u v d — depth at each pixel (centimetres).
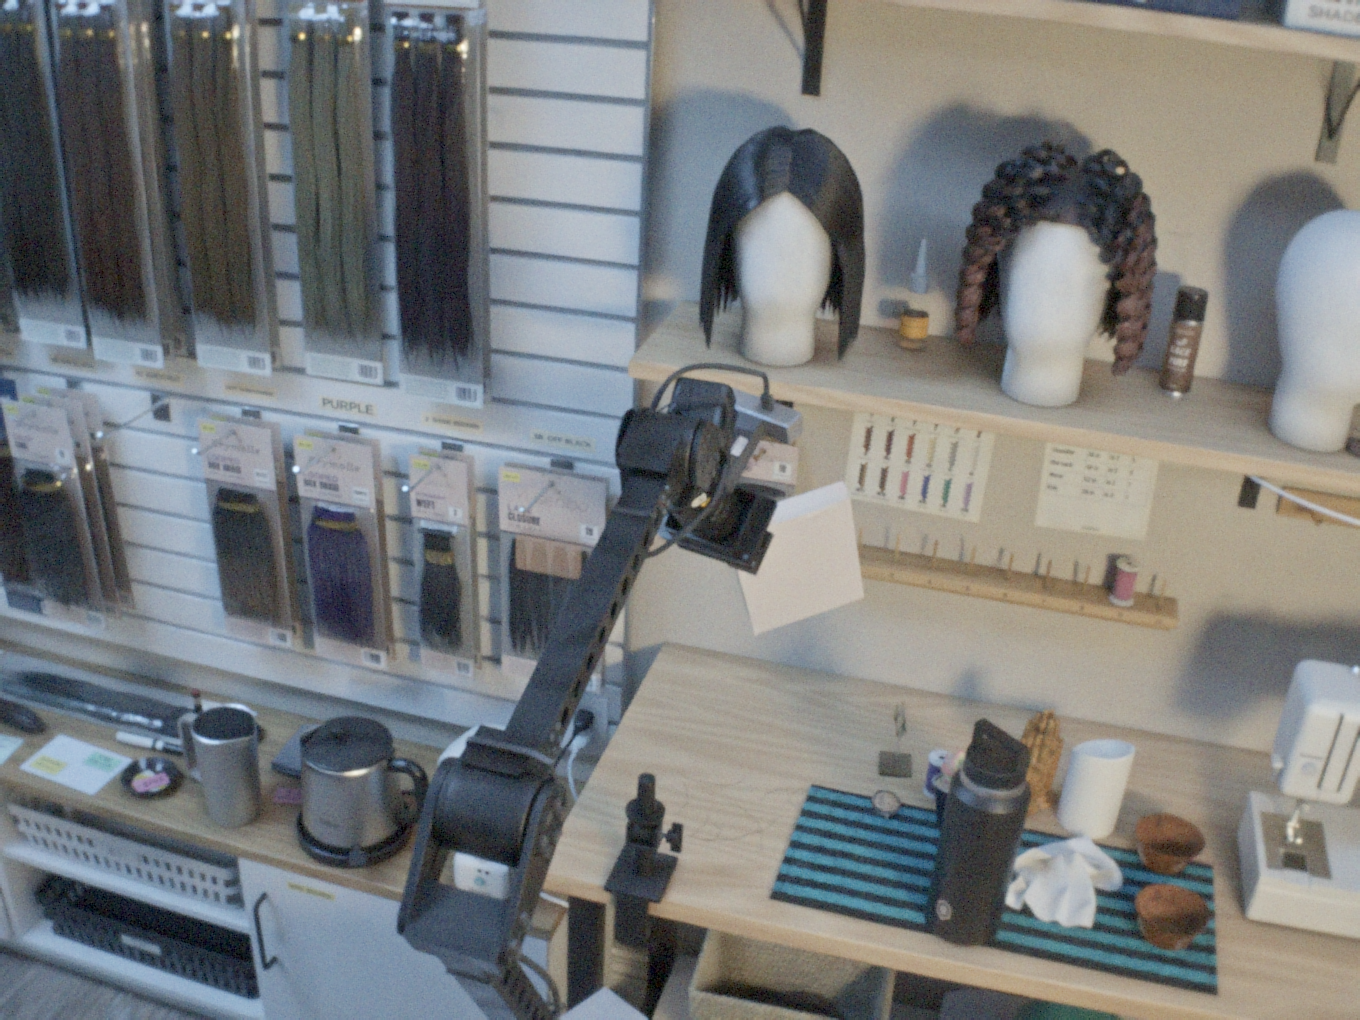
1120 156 152.9
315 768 201.4
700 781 181.6
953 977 154.2
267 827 213.5
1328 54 129.3
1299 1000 147.7
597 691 212.7
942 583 187.9
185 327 210.8
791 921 158.6
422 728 234.2
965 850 149.4
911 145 170.1
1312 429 150.5
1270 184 159.2
